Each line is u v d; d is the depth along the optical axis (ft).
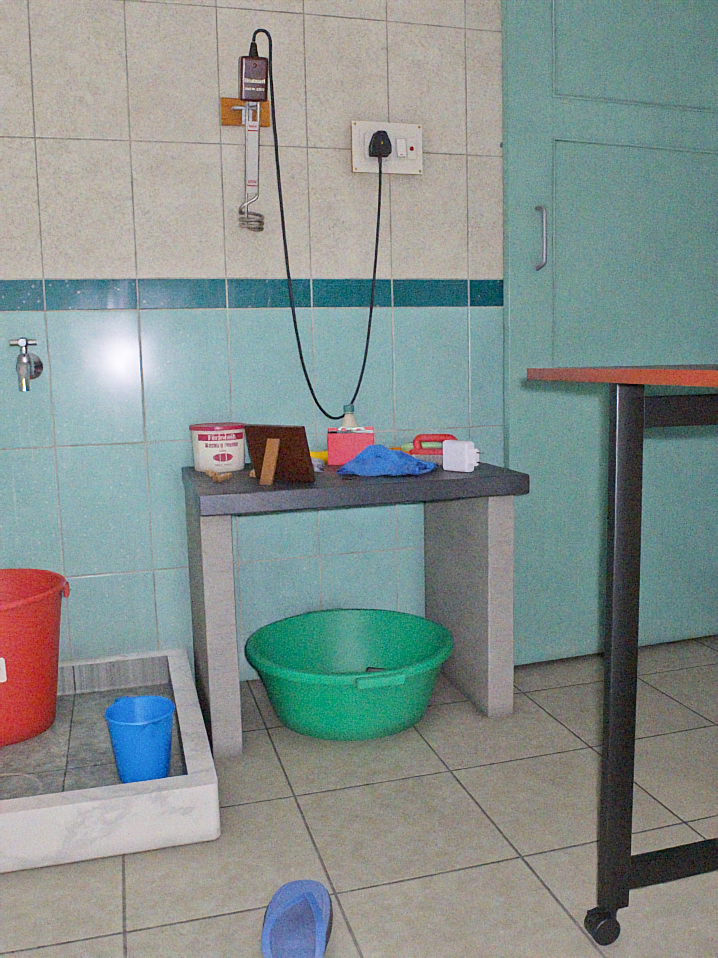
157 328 6.296
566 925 3.755
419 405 6.938
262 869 4.245
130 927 3.806
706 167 6.909
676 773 5.113
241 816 4.758
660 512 7.184
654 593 7.270
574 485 6.888
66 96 5.920
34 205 5.955
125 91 6.023
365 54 6.457
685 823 4.555
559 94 6.413
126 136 6.064
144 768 4.852
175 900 4.002
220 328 6.423
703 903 3.869
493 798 4.891
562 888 4.026
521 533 6.792
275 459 5.401
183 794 4.423
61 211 6.009
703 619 7.471
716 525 7.386
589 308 6.731
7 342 6.022
